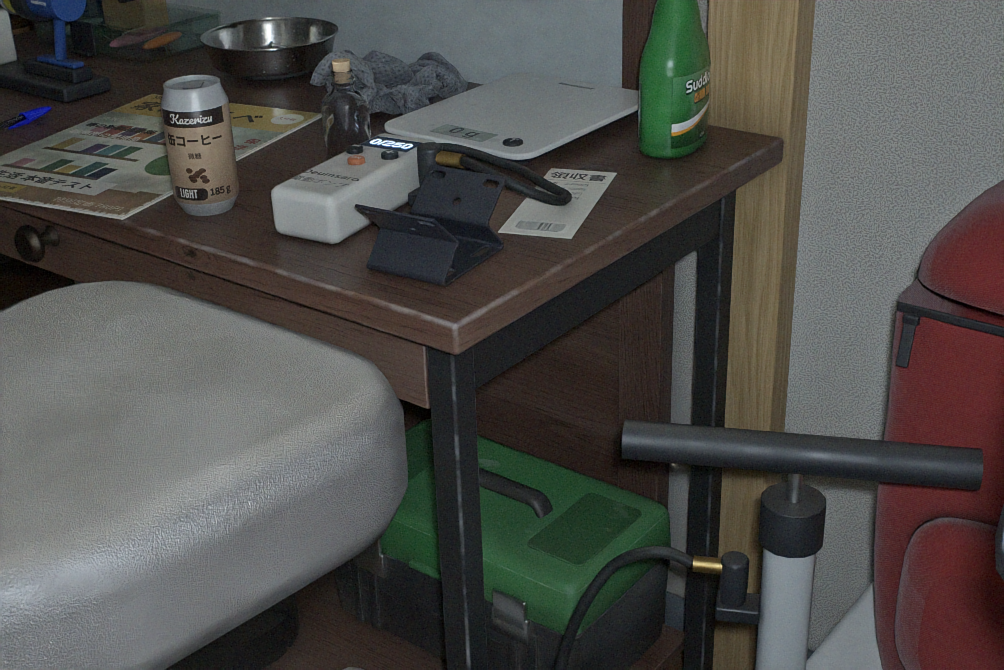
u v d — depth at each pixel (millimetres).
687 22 1115
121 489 273
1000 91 1189
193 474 278
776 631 965
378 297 913
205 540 272
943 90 1221
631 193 1080
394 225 938
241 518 278
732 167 1132
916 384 974
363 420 301
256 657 1408
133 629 264
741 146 1178
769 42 1183
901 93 1247
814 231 1358
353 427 299
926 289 1032
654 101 1130
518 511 1368
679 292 1493
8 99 1397
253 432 292
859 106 1277
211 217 1063
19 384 316
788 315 1307
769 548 935
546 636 1290
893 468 891
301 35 1512
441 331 879
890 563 1052
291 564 291
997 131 1204
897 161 1274
